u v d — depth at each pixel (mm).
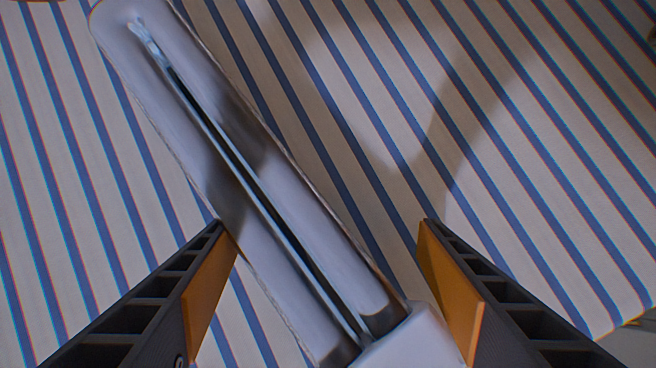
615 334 395
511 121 125
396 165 123
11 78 136
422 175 121
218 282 85
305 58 134
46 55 137
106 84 134
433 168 122
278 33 137
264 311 112
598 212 117
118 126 129
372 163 123
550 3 136
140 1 110
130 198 123
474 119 126
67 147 128
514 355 55
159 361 56
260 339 110
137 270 117
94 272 117
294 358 109
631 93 126
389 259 115
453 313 76
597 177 119
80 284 116
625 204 117
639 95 126
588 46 131
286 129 127
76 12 142
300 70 133
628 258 113
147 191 123
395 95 129
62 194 124
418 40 134
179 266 78
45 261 118
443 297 83
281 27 137
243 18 139
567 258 113
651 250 113
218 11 140
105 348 52
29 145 129
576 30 133
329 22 137
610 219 116
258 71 133
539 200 118
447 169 122
